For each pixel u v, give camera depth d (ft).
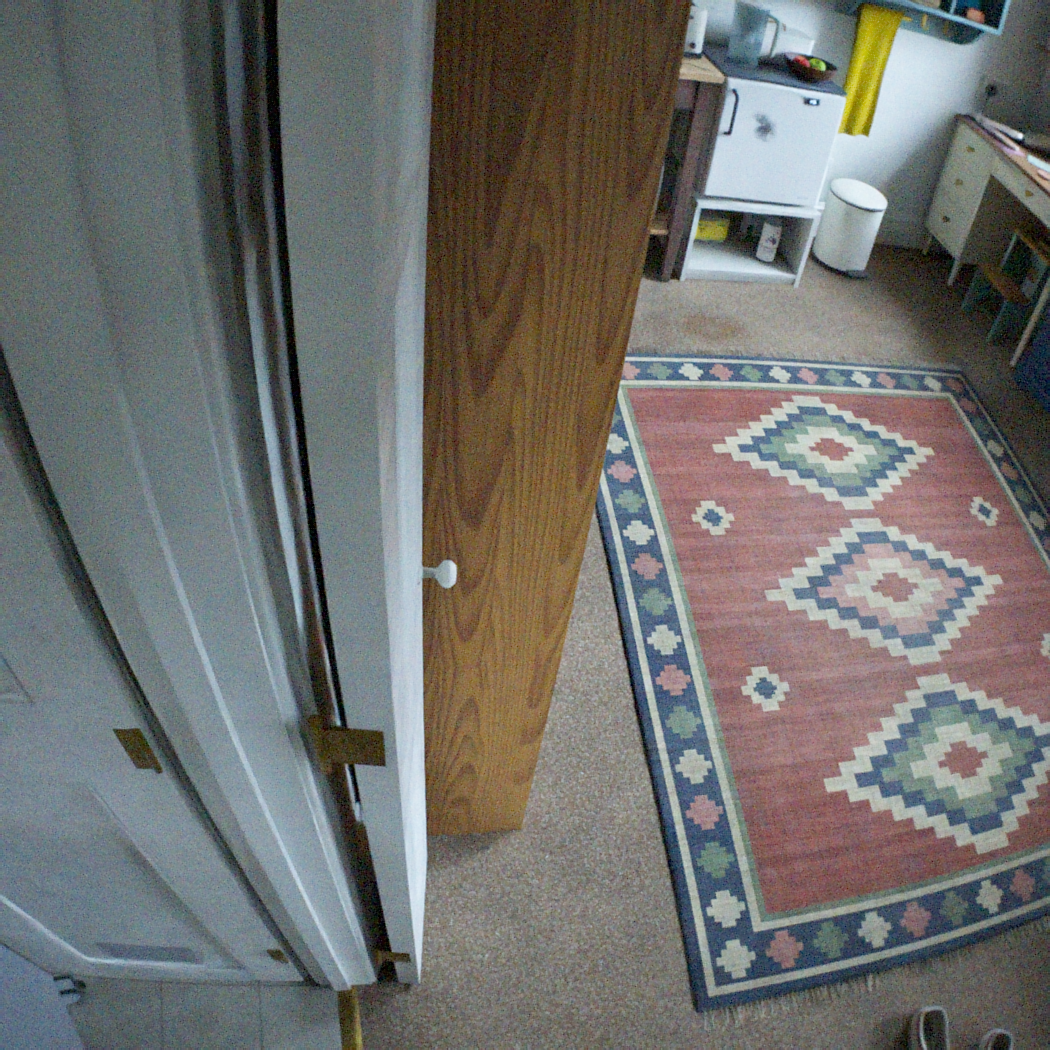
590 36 1.903
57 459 1.413
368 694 2.100
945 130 10.383
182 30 0.930
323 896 3.319
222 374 1.375
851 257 10.698
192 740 2.213
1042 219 8.805
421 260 2.041
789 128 8.793
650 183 2.255
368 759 2.351
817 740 6.186
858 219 10.254
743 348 9.464
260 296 2.021
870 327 10.128
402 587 2.746
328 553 1.698
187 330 1.265
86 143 0.993
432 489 3.066
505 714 4.347
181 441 1.432
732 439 8.368
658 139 2.151
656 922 5.205
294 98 1.008
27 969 3.843
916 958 5.002
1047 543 7.833
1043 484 8.485
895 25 8.816
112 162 1.026
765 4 8.007
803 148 9.005
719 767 5.996
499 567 3.444
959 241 10.671
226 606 1.791
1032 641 6.955
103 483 1.424
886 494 8.059
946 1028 4.491
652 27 1.894
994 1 8.153
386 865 3.057
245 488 1.593
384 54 1.026
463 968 4.915
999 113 10.132
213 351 1.325
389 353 1.509
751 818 5.732
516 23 1.858
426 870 5.346
